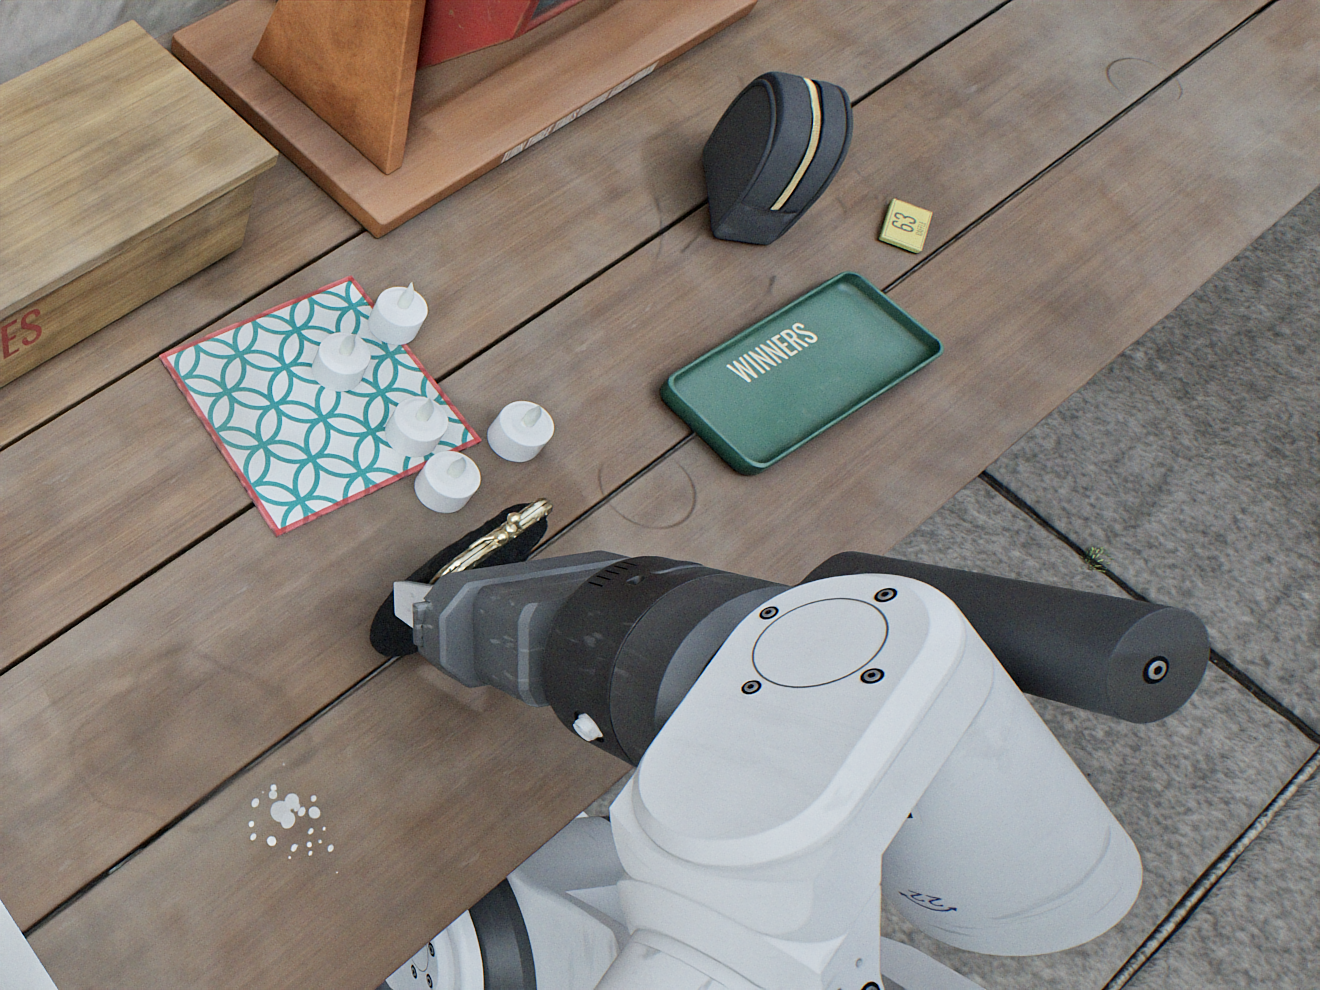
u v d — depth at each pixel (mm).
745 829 262
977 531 1460
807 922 249
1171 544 1449
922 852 281
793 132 671
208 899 545
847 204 754
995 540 1453
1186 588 1418
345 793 569
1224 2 847
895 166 770
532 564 476
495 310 714
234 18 822
